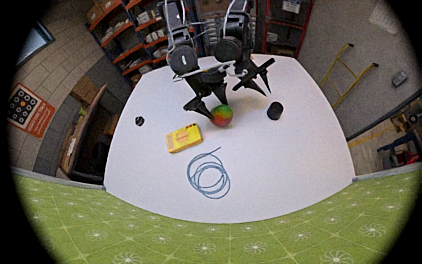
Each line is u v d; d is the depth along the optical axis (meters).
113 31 0.749
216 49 0.215
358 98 0.473
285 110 0.383
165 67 0.669
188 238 0.142
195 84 0.274
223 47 0.207
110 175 0.327
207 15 1.173
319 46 0.800
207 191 0.285
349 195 0.126
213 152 0.343
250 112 0.396
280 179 0.274
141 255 0.059
